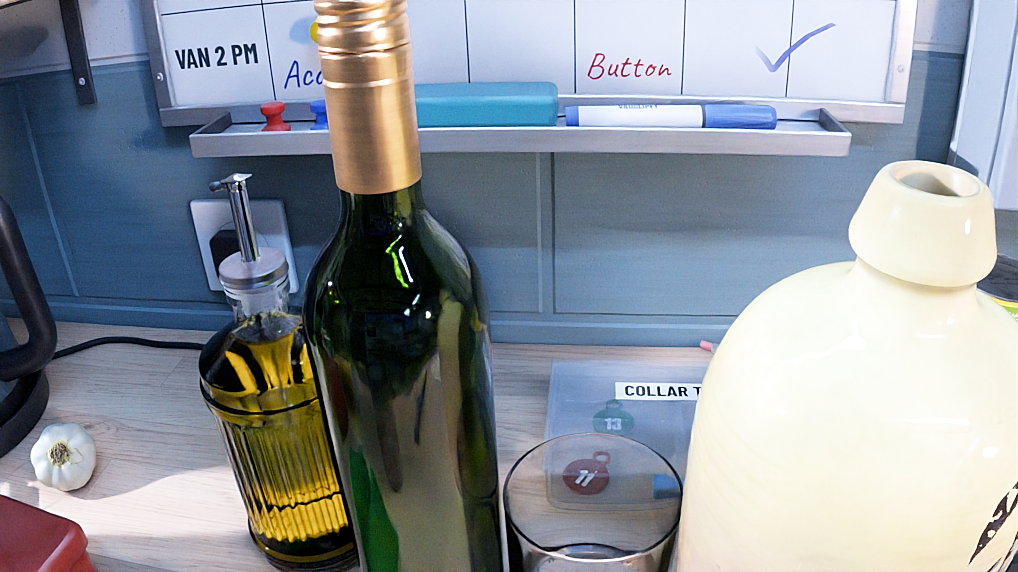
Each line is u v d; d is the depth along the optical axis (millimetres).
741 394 218
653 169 525
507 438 495
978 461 175
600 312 585
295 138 458
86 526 415
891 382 188
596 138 438
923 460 177
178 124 526
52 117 555
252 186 566
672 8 456
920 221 186
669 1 454
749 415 213
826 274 238
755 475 208
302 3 480
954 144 479
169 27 496
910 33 438
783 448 200
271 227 570
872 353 196
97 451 482
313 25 464
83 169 576
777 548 204
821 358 203
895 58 447
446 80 496
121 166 570
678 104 481
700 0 452
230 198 311
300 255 591
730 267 554
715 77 474
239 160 556
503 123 450
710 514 232
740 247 545
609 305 581
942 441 177
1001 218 507
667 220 542
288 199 568
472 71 491
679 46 467
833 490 188
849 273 221
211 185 305
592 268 567
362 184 245
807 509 194
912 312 196
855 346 200
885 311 201
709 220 538
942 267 185
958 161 473
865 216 203
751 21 454
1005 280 453
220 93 516
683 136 431
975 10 432
